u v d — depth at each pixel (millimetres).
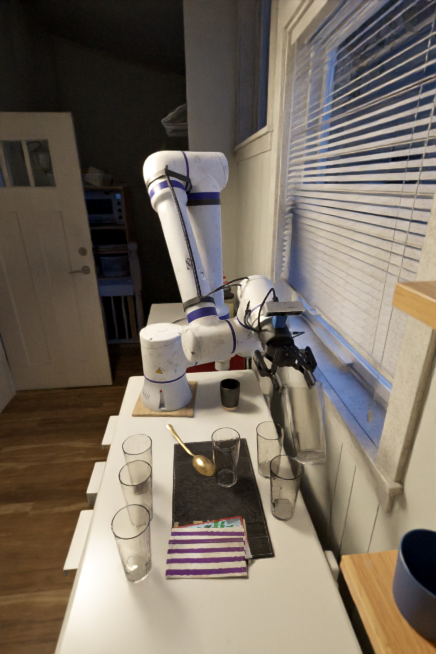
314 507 1084
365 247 777
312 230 1077
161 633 642
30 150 3405
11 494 1953
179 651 617
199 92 2064
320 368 1001
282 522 849
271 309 738
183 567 743
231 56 2011
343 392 886
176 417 1234
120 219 3754
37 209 2392
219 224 1163
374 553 373
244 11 1894
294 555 773
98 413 2634
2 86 2919
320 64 1152
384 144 667
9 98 3030
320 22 968
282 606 681
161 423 1204
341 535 889
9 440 2366
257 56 1961
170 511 881
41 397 2841
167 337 1169
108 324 5528
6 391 2755
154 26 3123
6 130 2196
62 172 2319
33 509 1861
